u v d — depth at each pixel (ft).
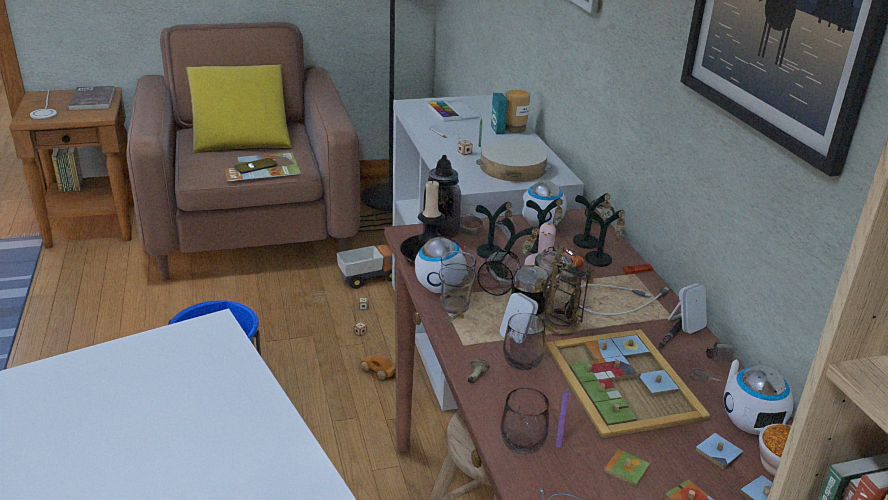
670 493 4.416
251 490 3.932
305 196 10.218
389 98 12.071
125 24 11.345
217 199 9.925
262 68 10.949
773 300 5.266
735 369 5.099
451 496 6.751
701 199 5.954
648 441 4.805
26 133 10.259
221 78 10.706
